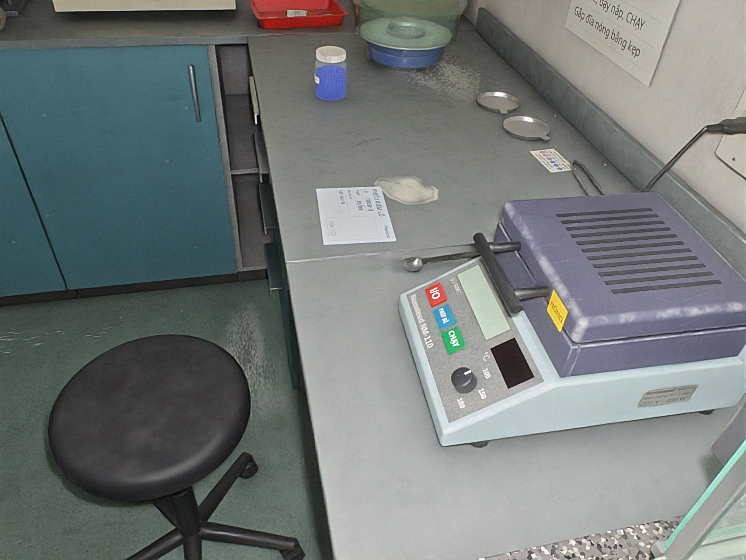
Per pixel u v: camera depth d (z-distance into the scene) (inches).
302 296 29.56
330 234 33.59
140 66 58.58
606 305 20.17
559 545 18.93
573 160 41.37
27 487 57.64
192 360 42.36
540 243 22.71
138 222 69.78
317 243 32.95
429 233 34.24
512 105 48.48
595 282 21.08
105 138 62.45
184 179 67.52
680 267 21.99
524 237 23.28
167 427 37.99
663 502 22.00
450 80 51.89
